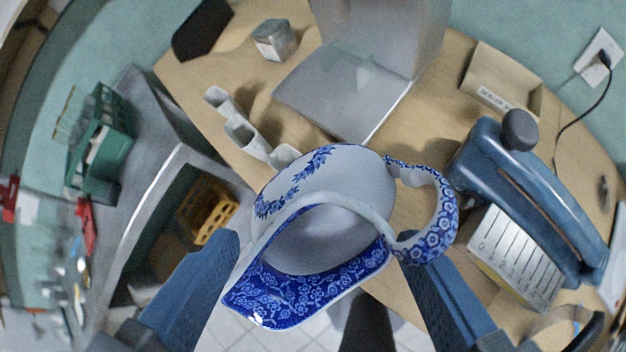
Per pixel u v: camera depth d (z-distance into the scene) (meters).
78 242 0.402
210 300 0.069
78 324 0.301
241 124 0.308
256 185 0.327
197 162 0.470
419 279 0.074
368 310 0.606
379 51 0.290
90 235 0.365
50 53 0.210
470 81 0.266
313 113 0.320
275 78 0.395
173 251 0.935
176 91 0.485
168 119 0.419
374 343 0.374
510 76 0.271
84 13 0.250
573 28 0.112
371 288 0.242
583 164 0.187
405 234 0.097
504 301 0.181
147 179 0.363
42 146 0.313
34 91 0.207
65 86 0.330
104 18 0.331
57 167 0.407
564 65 0.180
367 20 0.246
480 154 0.205
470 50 0.320
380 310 0.618
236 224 1.017
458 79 0.306
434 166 0.274
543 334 0.125
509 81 0.277
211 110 0.412
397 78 0.308
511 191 0.181
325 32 0.332
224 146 0.369
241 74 0.427
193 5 0.583
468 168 0.204
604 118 0.139
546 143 0.228
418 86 0.319
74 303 0.330
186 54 0.499
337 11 0.202
